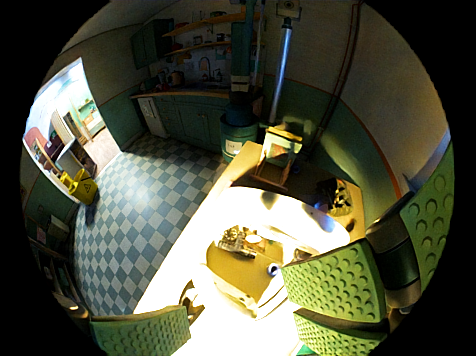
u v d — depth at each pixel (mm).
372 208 305
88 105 1842
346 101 718
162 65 1372
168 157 1724
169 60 1109
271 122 781
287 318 171
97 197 1208
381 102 278
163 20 585
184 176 1518
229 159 996
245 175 438
